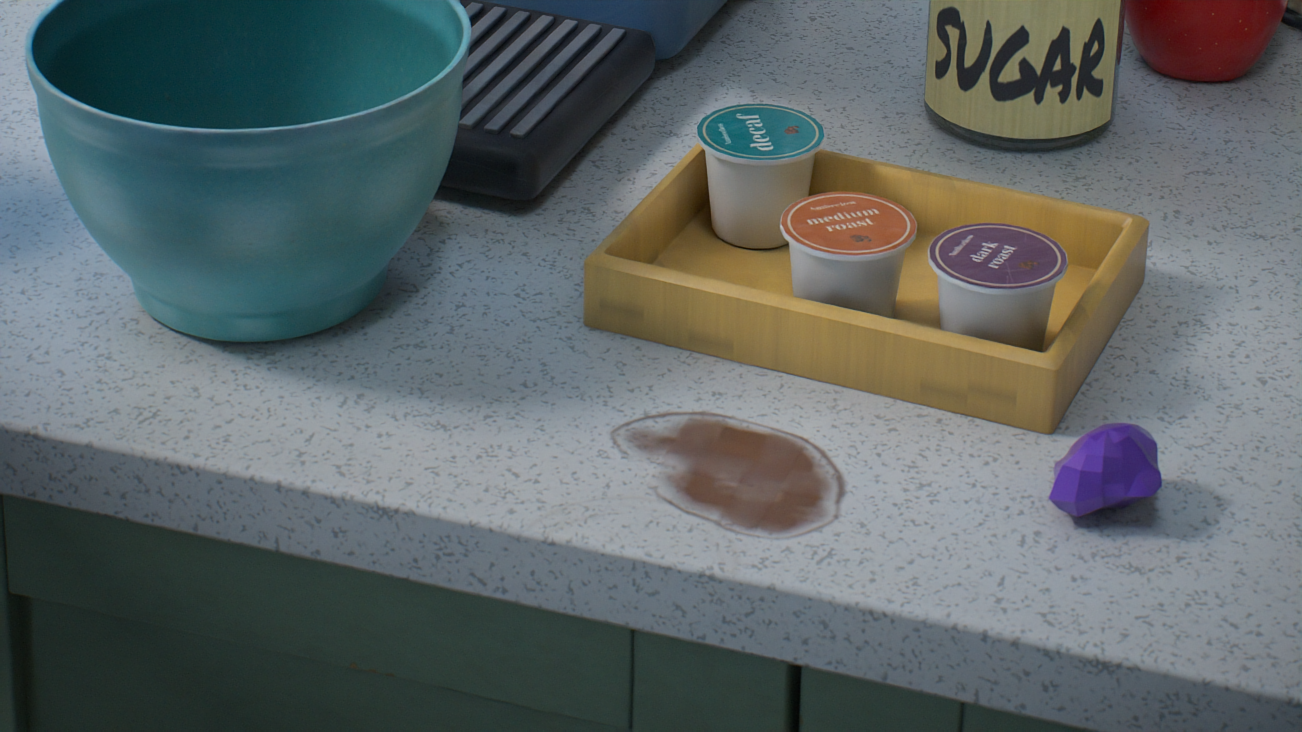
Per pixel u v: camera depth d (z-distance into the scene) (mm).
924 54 1415
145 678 1178
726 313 1154
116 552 1148
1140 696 1006
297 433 1106
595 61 1321
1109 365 1169
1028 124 1317
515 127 1260
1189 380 1161
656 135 1330
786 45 1419
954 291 1131
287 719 1164
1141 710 1008
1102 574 1044
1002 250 1145
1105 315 1170
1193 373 1166
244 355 1153
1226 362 1174
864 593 1029
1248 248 1257
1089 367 1160
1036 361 1113
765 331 1150
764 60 1403
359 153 1109
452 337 1170
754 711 1087
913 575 1039
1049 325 1185
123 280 1201
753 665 1080
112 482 1102
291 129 1088
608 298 1171
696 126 1230
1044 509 1078
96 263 1213
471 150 1252
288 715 1163
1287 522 1077
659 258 1221
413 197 1144
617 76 1323
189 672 1170
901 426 1124
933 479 1093
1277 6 1386
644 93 1368
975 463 1103
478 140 1255
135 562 1147
